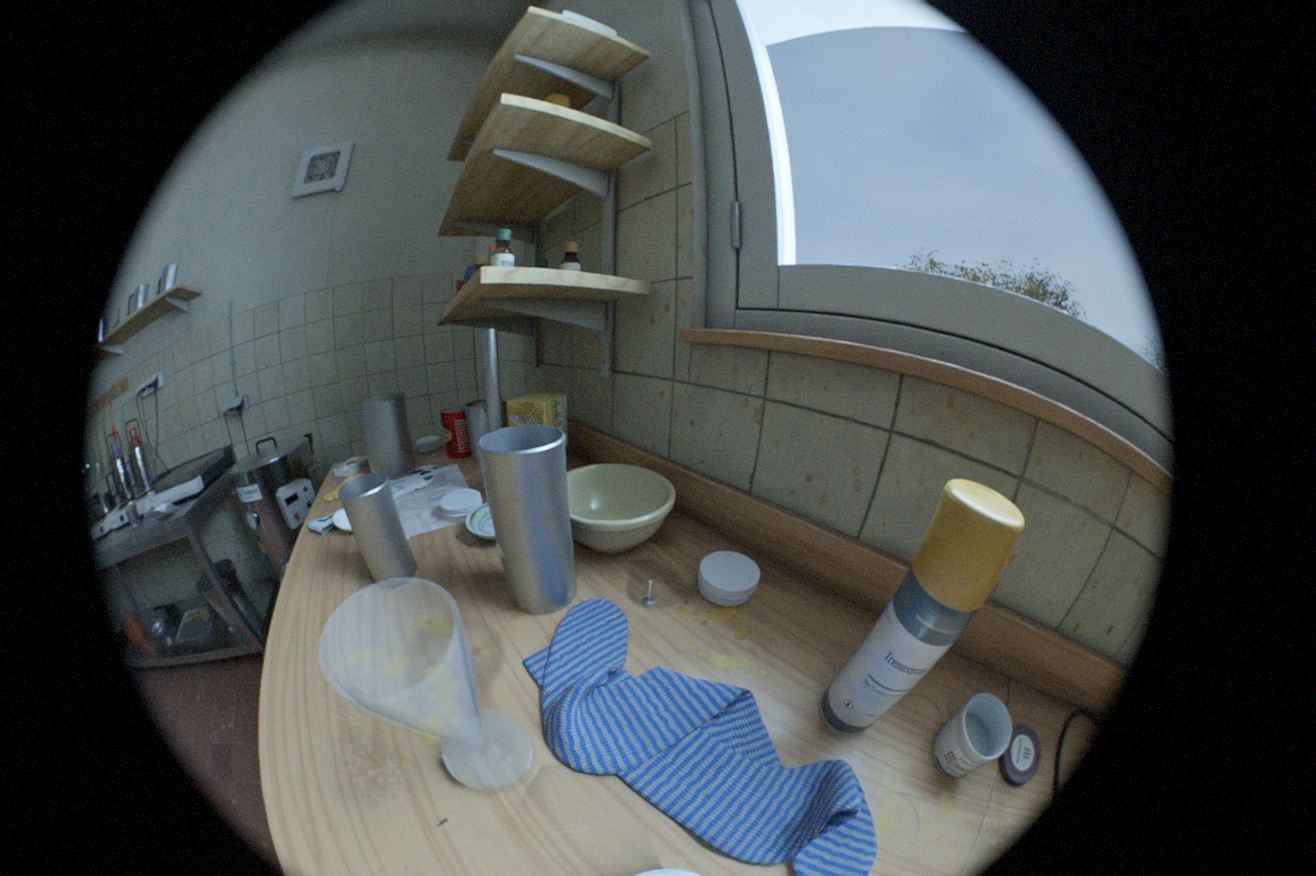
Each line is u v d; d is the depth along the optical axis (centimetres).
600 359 58.8
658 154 34.1
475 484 54.2
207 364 45.0
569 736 15.4
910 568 12.7
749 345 31.5
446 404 141.9
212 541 56.8
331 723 11.0
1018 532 6.3
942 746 8.0
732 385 37.8
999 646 11.8
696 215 34.6
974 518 8.2
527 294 38.7
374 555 26.0
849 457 27.9
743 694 18.6
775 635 25.0
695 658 23.5
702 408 42.6
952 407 18.0
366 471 57.4
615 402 58.2
